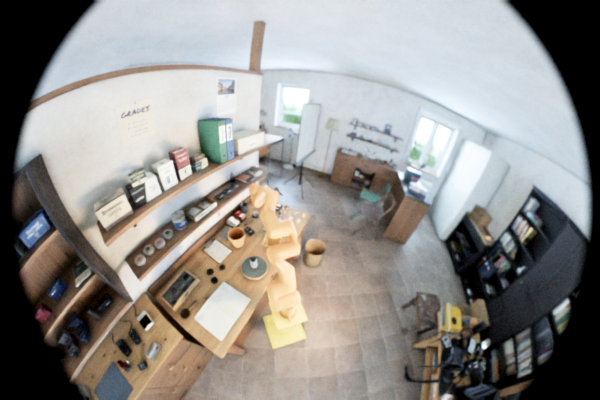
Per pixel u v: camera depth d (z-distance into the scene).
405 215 2.327
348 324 1.501
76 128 0.198
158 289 0.821
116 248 0.517
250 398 0.780
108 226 0.385
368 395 0.837
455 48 0.465
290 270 0.757
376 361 1.137
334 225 2.808
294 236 0.816
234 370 0.976
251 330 1.345
